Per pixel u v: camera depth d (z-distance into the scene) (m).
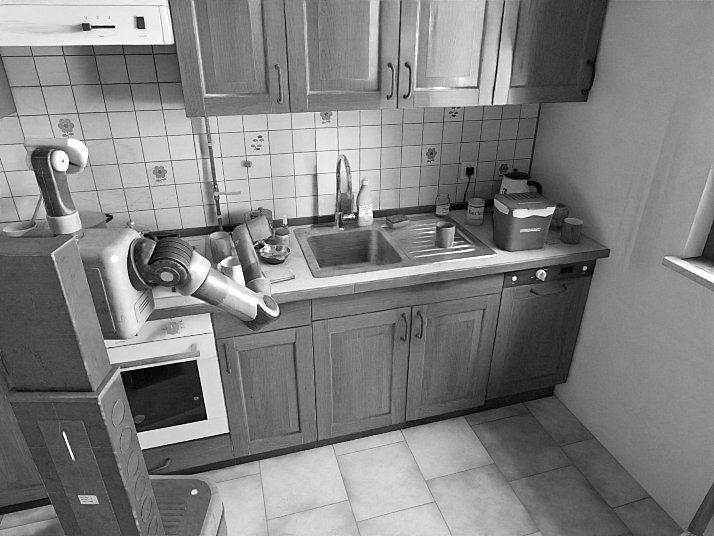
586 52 1.902
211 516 1.584
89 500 1.211
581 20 1.842
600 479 2.012
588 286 2.112
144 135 1.878
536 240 1.960
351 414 2.045
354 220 2.278
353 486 1.980
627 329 1.959
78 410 1.081
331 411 2.006
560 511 1.877
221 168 2.014
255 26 1.545
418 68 1.752
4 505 1.756
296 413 1.966
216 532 1.606
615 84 1.867
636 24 1.740
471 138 2.277
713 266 1.627
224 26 1.517
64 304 0.975
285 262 1.868
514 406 2.404
